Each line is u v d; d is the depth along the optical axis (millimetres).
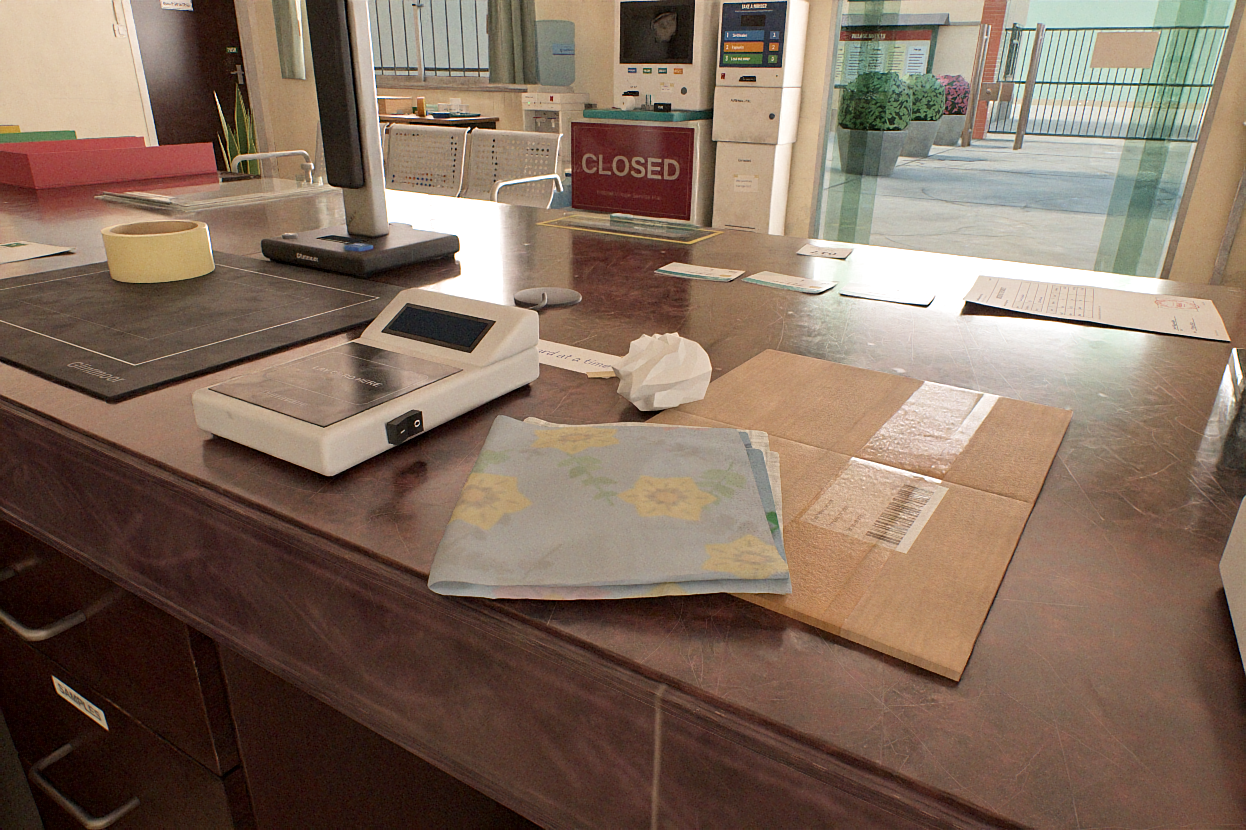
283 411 429
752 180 4764
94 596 645
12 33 5485
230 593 433
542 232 1079
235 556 417
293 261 866
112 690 693
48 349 596
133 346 605
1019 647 304
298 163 7227
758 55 4493
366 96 841
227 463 435
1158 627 316
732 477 401
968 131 4331
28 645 777
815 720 268
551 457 420
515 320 521
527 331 527
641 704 292
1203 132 3832
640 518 362
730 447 433
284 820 694
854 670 290
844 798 257
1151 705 276
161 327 650
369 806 787
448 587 327
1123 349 644
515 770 347
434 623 343
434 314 545
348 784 754
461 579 323
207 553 432
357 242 866
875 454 448
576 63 5451
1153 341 665
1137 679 288
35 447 508
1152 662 297
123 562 494
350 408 434
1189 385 570
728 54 4579
